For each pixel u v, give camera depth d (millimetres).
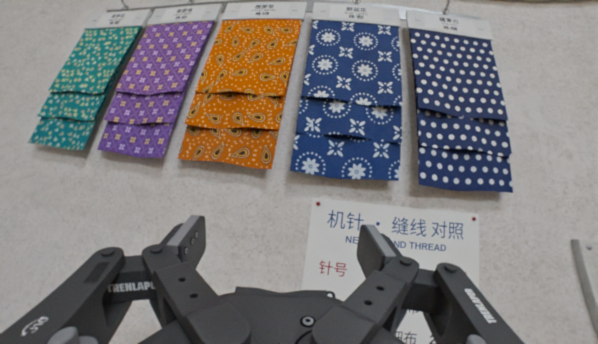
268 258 447
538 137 477
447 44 522
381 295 78
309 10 617
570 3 582
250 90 508
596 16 563
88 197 507
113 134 516
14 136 577
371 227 142
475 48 514
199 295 71
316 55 527
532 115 493
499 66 537
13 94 623
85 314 68
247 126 486
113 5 709
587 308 380
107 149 505
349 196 470
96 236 479
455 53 513
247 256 450
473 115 461
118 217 488
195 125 494
